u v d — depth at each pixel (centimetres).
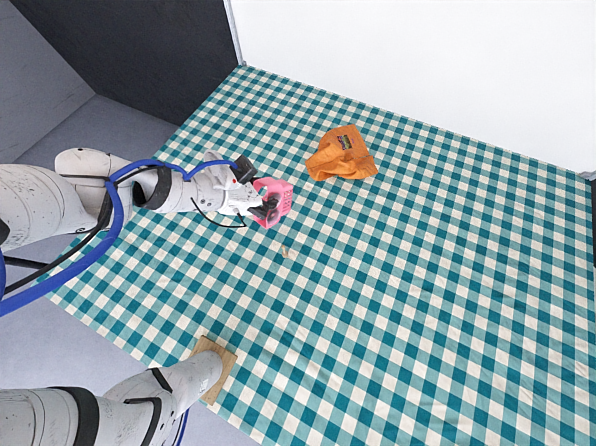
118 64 167.8
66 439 16.6
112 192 22.1
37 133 201.6
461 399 55.7
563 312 63.5
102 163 24.4
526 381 57.1
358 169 77.9
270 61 101.4
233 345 60.7
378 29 73.1
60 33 166.7
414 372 58.0
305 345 60.6
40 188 17.6
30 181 17.2
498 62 66.6
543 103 70.0
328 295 65.7
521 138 81.3
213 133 91.3
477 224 74.5
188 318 63.5
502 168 83.5
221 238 73.1
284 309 64.3
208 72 133.6
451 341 60.8
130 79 178.1
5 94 175.9
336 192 79.8
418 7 64.4
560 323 62.4
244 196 43.8
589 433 52.9
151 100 191.8
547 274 67.8
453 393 56.2
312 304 64.8
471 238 72.6
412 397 55.9
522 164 84.2
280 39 90.8
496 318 63.0
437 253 70.6
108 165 24.8
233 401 55.8
